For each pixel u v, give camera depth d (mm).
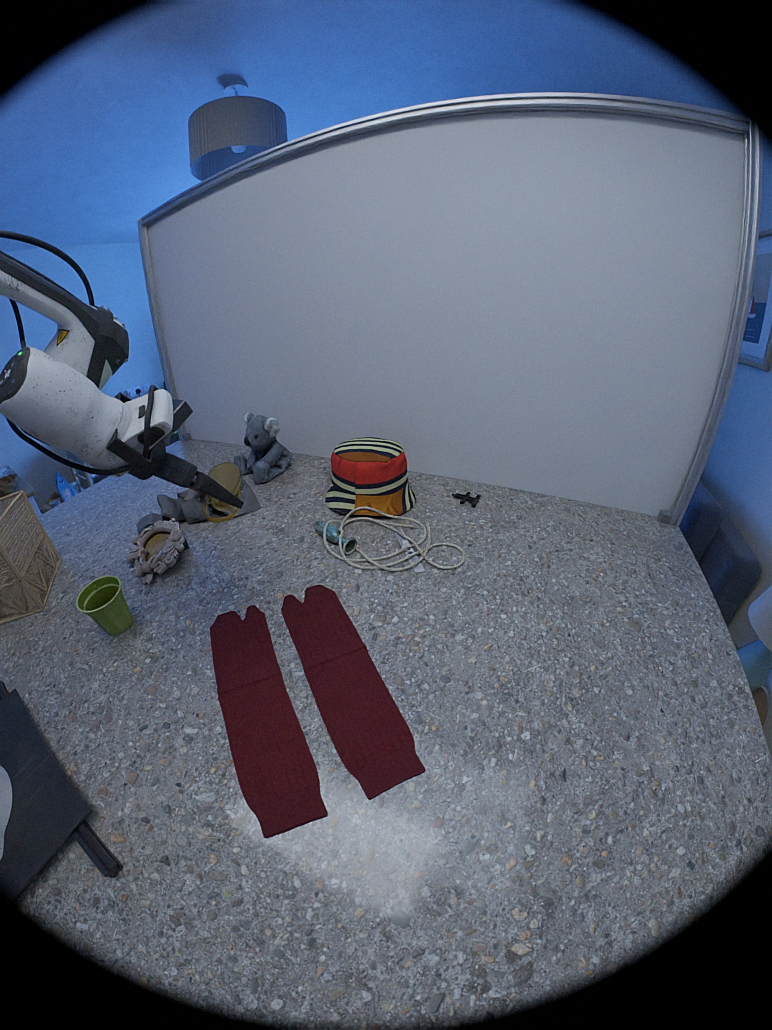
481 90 760
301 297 870
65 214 1259
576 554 635
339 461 778
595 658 423
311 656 473
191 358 1172
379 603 568
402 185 610
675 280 464
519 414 782
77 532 786
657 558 590
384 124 527
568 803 258
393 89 802
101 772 289
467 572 621
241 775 316
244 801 290
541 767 304
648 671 381
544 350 681
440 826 263
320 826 270
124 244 2168
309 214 730
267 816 274
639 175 388
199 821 262
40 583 593
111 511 882
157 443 388
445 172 558
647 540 645
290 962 141
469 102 429
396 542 714
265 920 176
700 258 412
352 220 701
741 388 873
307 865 231
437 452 937
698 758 248
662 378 576
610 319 577
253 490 949
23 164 659
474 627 508
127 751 323
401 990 119
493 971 124
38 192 909
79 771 281
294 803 290
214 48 480
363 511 783
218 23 385
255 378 1087
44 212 1121
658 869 161
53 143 637
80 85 431
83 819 218
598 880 175
